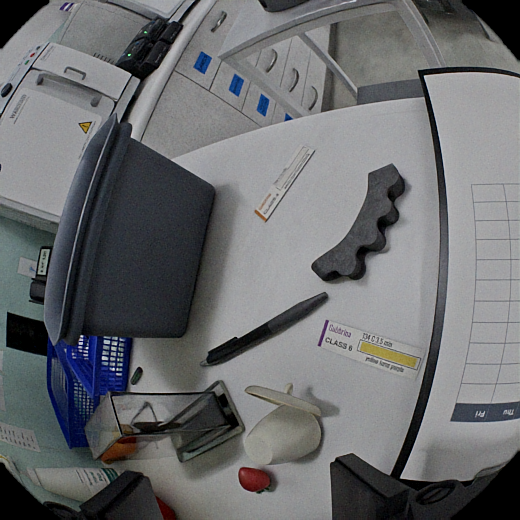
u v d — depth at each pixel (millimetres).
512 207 108
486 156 123
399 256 176
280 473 186
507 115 109
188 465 254
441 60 631
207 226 320
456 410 107
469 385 107
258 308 246
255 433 163
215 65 833
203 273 306
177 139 773
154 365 332
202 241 309
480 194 125
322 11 368
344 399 175
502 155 114
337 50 1466
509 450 62
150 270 265
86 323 216
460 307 123
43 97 510
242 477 180
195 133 813
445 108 145
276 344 225
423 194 172
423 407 124
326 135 239
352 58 1372
